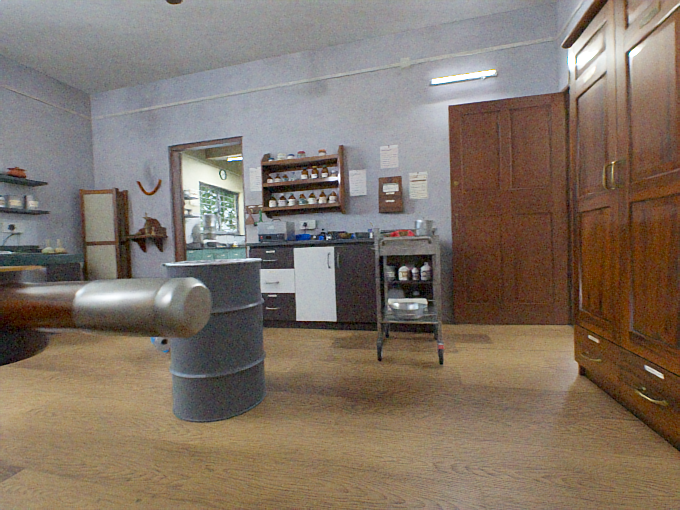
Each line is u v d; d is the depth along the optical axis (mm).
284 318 2990
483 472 1052
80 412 1547
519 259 2835
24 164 3410
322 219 3411
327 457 1158
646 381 1208
